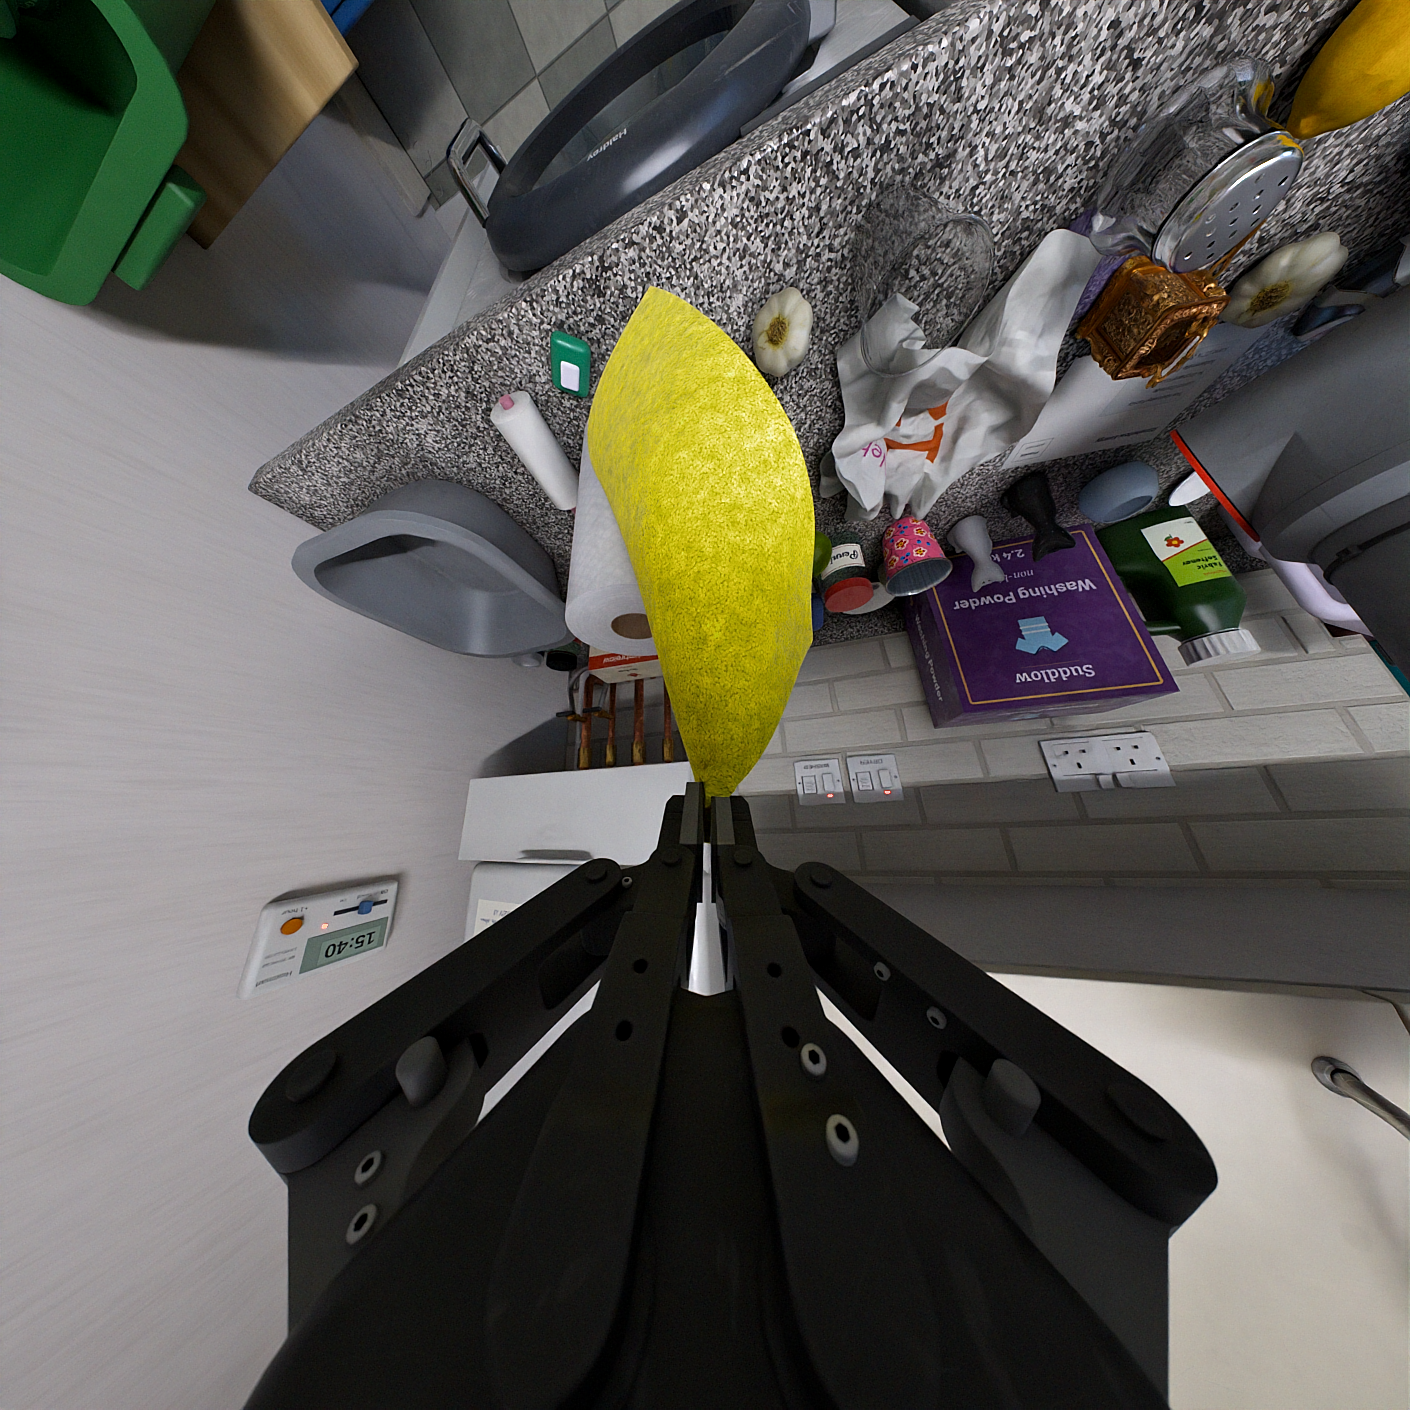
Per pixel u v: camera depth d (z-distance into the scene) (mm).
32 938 243
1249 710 468
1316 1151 196
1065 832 498
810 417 339
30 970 240
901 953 60
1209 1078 218
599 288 245
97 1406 237
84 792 270
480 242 540
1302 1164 197
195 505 346
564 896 74
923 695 619
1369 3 148
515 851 471
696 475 129
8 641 249
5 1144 224
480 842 496
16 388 264
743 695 124
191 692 328
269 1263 318
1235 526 443
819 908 71
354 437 334
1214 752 467
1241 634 403
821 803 620
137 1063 273
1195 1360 190
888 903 454
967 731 580
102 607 289
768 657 133
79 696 273
